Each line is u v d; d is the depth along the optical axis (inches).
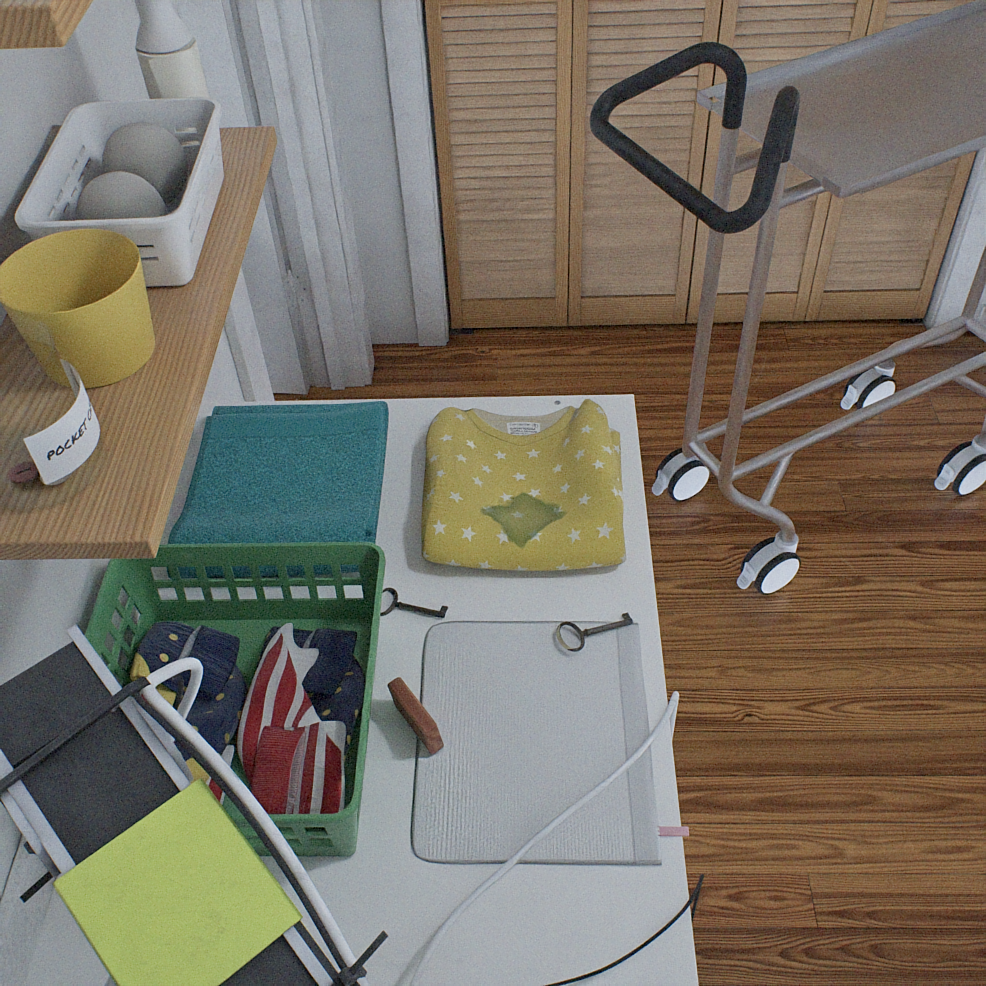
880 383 96.57
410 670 40.35
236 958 16.95
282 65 81.38
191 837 17.86
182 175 35.96
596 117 64.13
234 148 39.69
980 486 92.96
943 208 98.61
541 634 41.15
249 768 37.23
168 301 33.51
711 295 72.81
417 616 42.03
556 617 41.72
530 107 92.56
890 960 66.72
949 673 80.46
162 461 28.71
